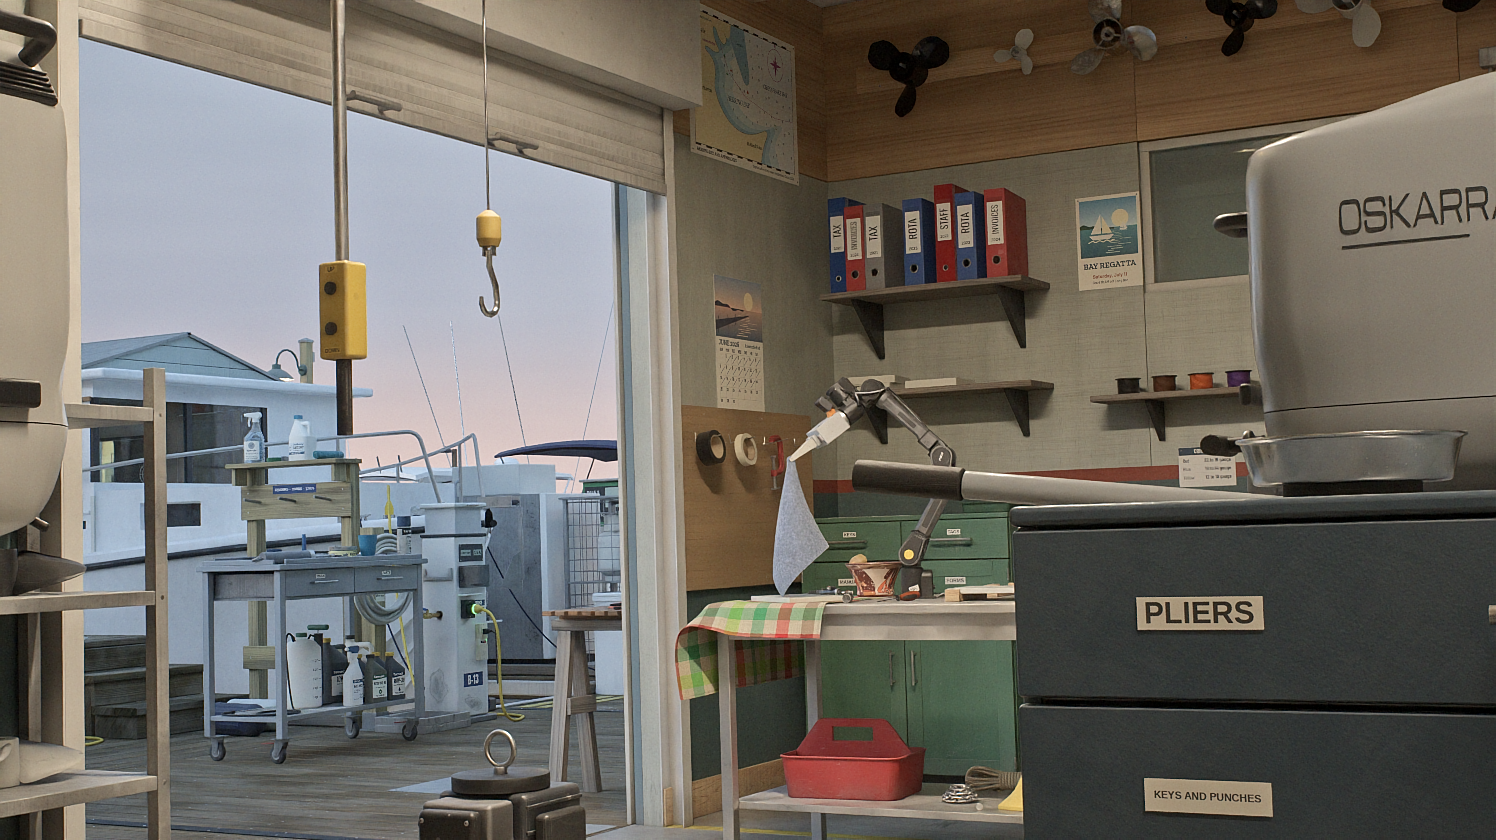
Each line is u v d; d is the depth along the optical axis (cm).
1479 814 94.2
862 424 715.8
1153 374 660.3
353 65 473.9
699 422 626.5
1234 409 645.7
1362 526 97.6
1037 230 683.8
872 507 712.3
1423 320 168.7
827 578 662.2
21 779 352.0
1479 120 167.0
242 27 440.4
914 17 711.5
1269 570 99.8
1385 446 118.2
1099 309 671.0
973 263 664.1
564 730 665.4
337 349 338.5
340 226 341.9
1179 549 102.3
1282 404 178.6
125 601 356.2
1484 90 168.9
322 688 854.7
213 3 431.7
